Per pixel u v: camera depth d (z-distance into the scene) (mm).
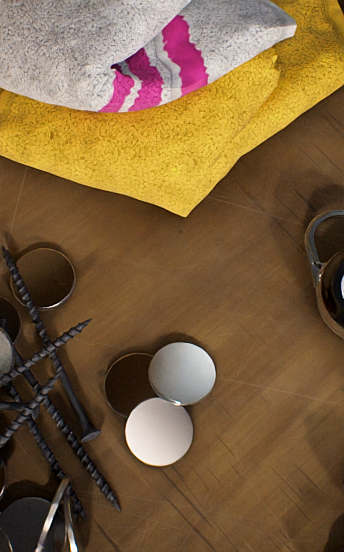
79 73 456
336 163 520
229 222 507
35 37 478
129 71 478
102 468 459
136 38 468
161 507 453
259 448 464
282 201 511
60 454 462
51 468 455
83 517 449
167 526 450
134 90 464
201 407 471
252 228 506
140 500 454
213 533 449
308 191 514
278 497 455
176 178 481
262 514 453
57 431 466
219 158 499
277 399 473
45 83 473
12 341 478
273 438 466
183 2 485
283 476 459
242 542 448
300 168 519
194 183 483
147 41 475
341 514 453
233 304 490
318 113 531
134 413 463
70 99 469
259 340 483
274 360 480
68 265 494
